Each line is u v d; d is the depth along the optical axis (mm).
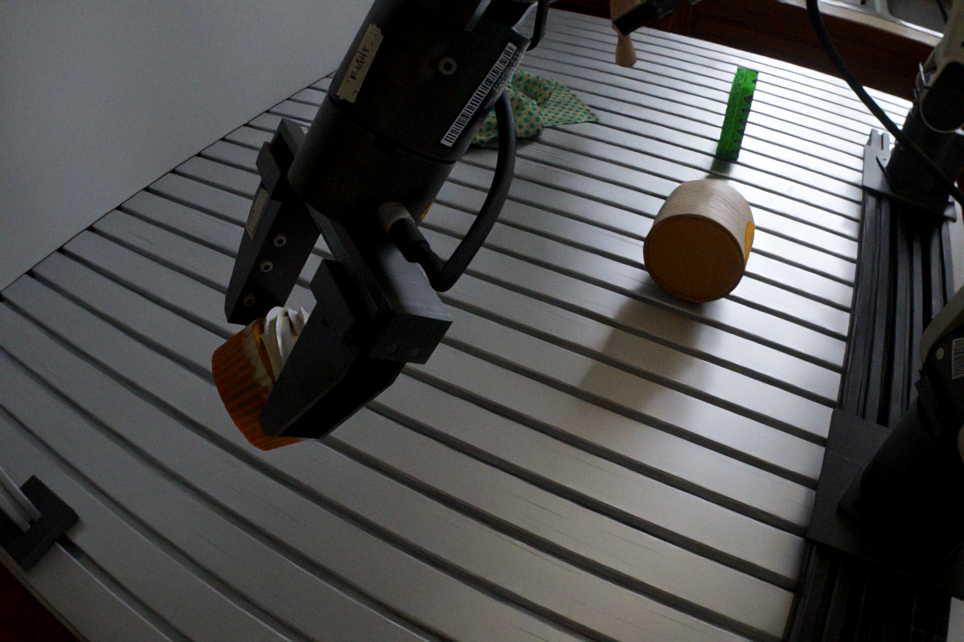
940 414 346
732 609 406
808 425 518
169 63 744
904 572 379
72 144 665
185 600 409
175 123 790
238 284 313
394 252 247
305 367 251
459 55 213
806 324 610
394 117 222
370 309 223
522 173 794
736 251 566
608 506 470
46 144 634
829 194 788
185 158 828
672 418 526
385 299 215
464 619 407
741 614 403
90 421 532
